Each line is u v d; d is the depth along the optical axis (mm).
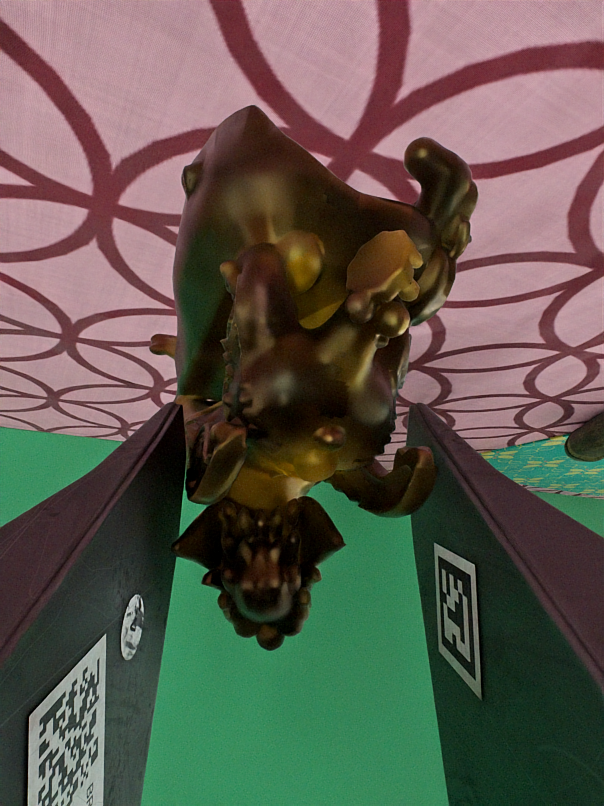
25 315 223
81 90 118
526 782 56
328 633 483
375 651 501
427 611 89
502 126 125
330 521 92
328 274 87
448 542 78
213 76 114
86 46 108
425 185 90
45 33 105
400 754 486
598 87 115
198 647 426
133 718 76
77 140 131
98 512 65
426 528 89
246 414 75
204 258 88
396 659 509
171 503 92
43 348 256
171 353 133
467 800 73
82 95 119
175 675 413
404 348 86
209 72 113
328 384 75
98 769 63
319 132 128
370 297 70
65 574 55
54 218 161
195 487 82
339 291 91
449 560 77
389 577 529
